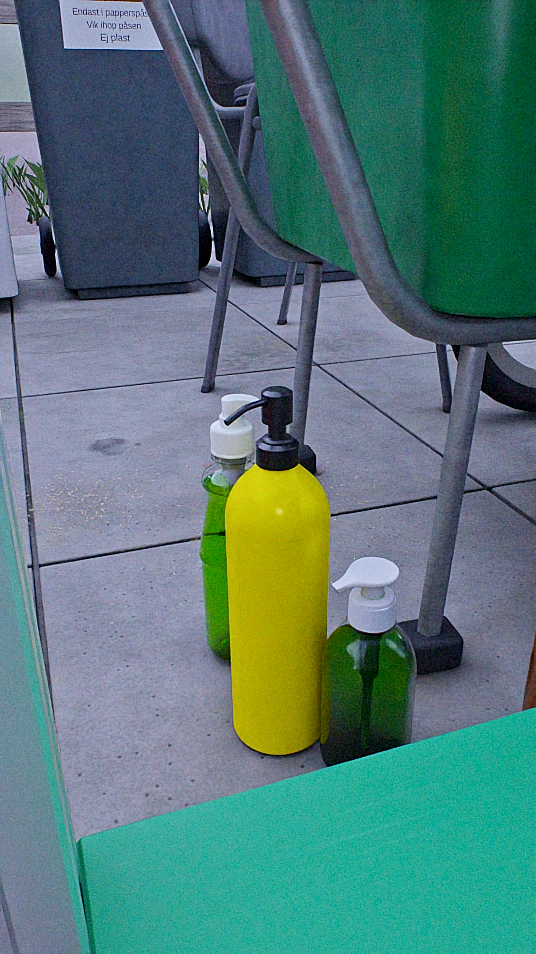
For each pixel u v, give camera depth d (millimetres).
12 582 129
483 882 196
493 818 215
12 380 1366
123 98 1818
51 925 164
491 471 989
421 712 582
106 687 611
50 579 759
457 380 543
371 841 208
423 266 497
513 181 440
